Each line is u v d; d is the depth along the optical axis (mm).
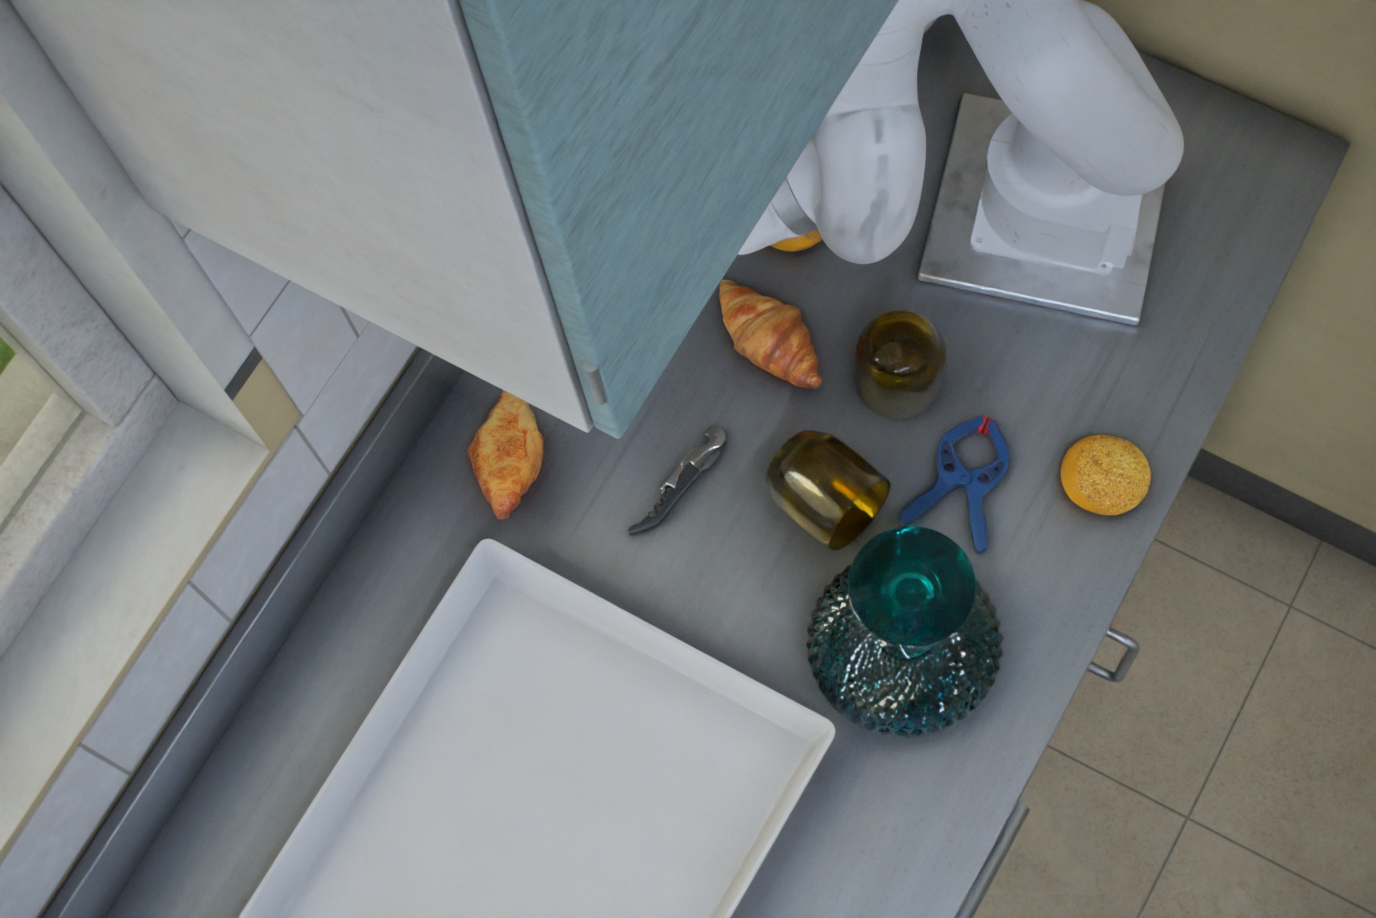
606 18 738
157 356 1349
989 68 1235
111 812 1458
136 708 1421
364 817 1516
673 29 809
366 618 1587
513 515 1611
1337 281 1906
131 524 1421
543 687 1546
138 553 1411
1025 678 1516
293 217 975
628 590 1576
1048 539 1560
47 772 1350
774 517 1589
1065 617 1533
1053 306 1635
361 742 1511
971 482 1575
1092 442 1557
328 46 745
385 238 923
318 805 1490
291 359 1389
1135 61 1398
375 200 881
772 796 1494
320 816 1498
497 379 1036
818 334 1651
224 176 977
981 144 1695
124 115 977
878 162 1329
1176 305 1631
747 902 1467
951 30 1761
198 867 1516
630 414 1021
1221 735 2374
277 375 1381
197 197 1039
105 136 1031
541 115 726
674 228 939
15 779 1350
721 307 1658
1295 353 2080
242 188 978
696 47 845
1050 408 1605
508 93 702
